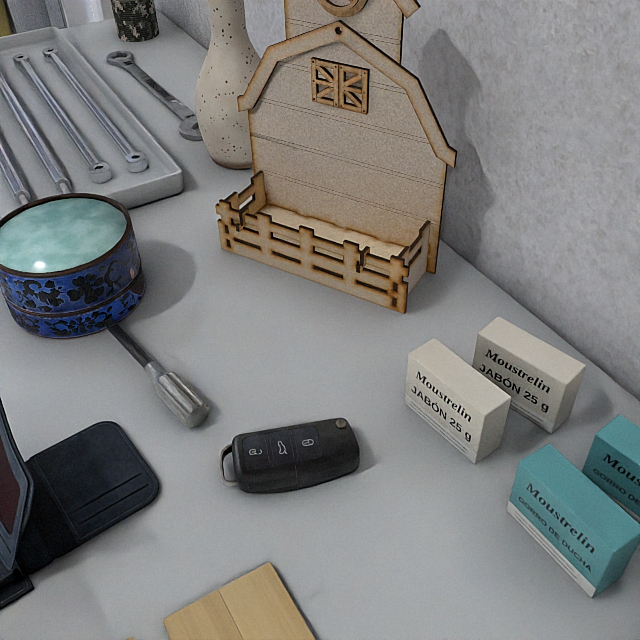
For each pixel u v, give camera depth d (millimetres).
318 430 424
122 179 663
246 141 652
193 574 376
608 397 460
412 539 388
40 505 407
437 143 482
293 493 412
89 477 418
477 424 403
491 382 411
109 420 455
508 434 440
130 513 400
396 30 452
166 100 779
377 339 504
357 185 543
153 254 583
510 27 447
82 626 357
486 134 503
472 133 516
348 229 575
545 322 521
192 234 603
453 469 421
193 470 425
